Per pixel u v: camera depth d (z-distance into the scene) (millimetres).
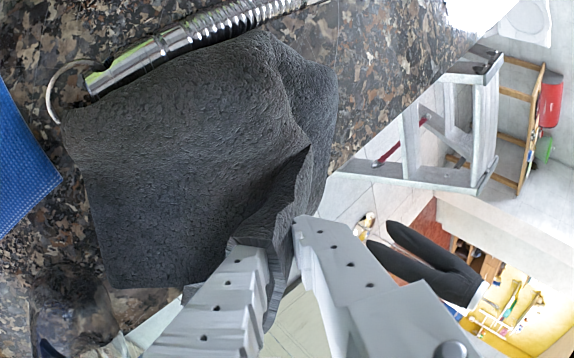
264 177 122
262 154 112
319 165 160
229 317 66
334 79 133
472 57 745
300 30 131
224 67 85
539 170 1915
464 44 228
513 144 2247
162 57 89
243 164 113
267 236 92
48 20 72
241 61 86
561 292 1565
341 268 78
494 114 799
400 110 194
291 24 127
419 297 51
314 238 94
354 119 170
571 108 1517
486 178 869
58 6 72
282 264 98
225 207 119
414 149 964
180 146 94
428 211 2518
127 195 105
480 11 236
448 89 1000
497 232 2065
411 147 947
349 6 142
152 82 79
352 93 163
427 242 1605
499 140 2357
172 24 90
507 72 1946
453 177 930
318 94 129
